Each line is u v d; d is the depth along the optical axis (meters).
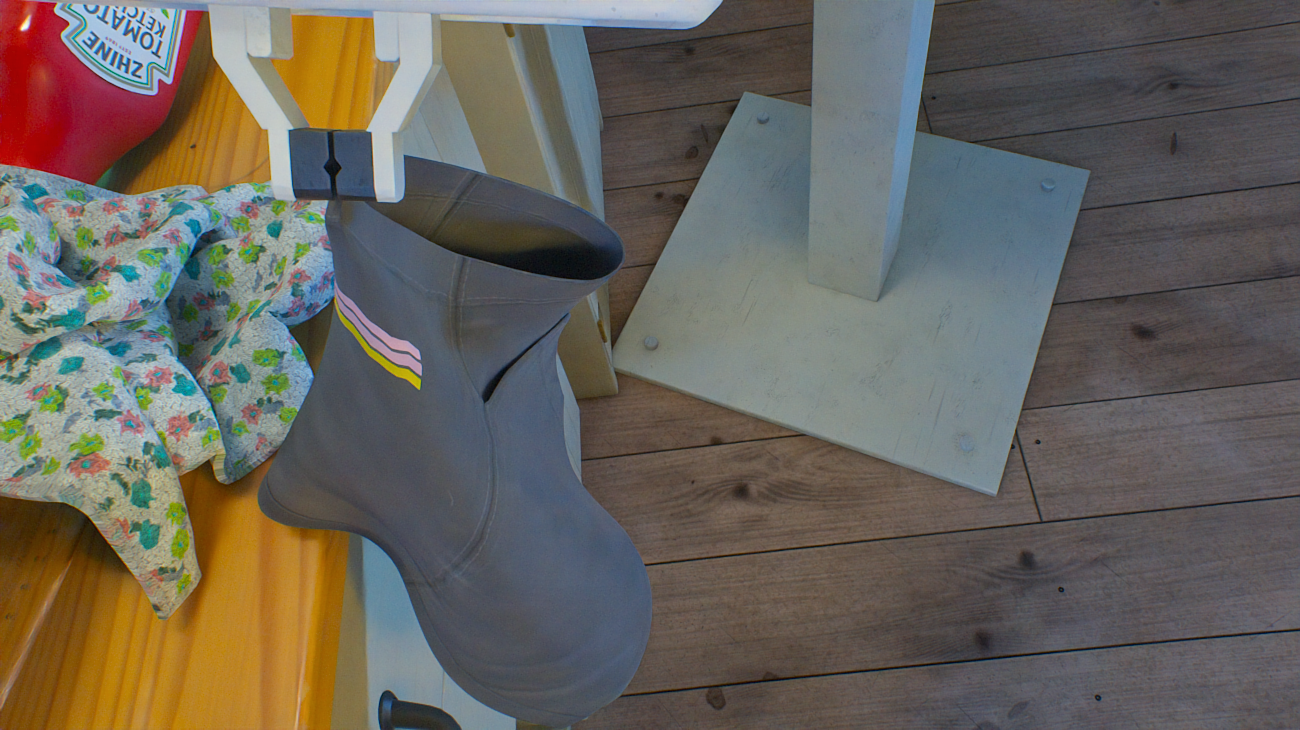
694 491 1.284
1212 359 1.305
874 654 1.160
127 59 0.520
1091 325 1.347
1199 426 1.260
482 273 0.322
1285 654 1.118
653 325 1.403
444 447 0.325
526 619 0.384
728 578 1.222
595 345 1.255
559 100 1.103
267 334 0.437
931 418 1.288
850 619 1.182
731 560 1.233
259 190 0.510
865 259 1.314
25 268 0.398
